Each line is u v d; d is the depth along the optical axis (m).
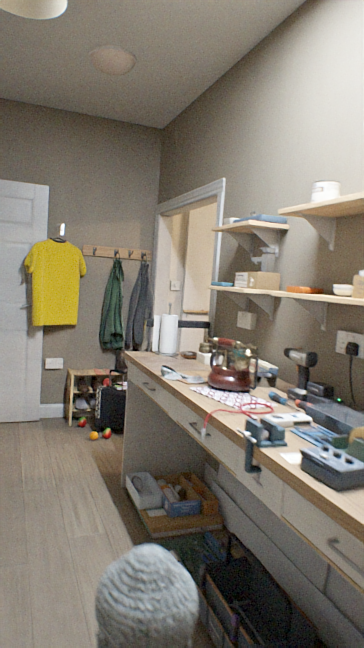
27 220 3.764
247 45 2.615
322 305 1.954
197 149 3.374
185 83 3.179
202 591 1.759
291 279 2.205
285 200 2.275
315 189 1.747
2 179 3.766
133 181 4.142
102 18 2.444
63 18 2.471
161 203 4.077
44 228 3.820
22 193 3.725
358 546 0.958
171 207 3.845
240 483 2.437
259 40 2.552
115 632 0.788
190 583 0.866
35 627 1.690
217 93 3.075
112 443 3.587
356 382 1.777
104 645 0.813
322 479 1.085
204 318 4.474
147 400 2.838
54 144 3.875
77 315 4.039
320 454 1.110
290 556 1.981
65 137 3.899
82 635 1.668
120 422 3.736
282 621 1.683
